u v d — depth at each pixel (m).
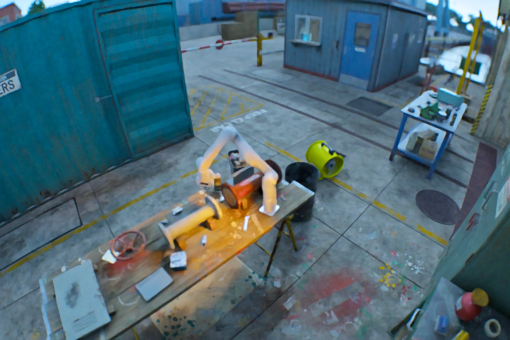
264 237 2.593
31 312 1.672
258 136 4.328
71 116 2.810
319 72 7.388
